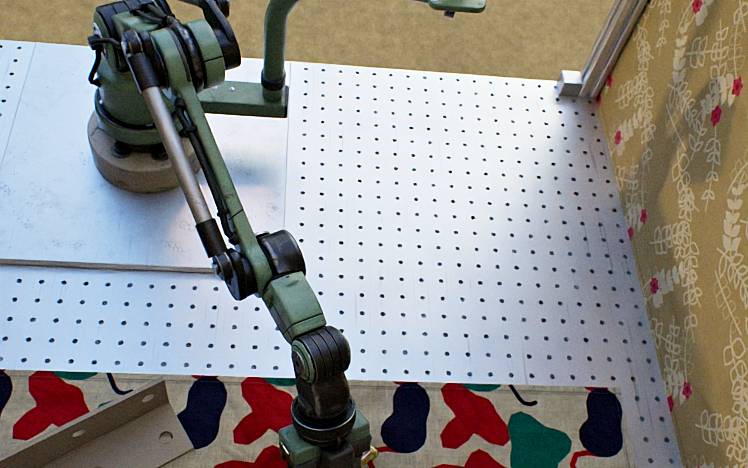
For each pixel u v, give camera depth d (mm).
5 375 890
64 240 978
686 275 944
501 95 1216
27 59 1140
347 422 714
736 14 868
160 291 970
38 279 958
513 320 1008
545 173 1144
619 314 1032
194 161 1031
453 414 930
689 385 925
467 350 978
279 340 954
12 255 958
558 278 1050
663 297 997
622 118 1142
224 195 716
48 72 1116
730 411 842
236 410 901
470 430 922
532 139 1176
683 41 979
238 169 1067
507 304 1020
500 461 907
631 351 1005
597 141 1197
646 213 1054
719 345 868
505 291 1030
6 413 868
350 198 1078
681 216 963
